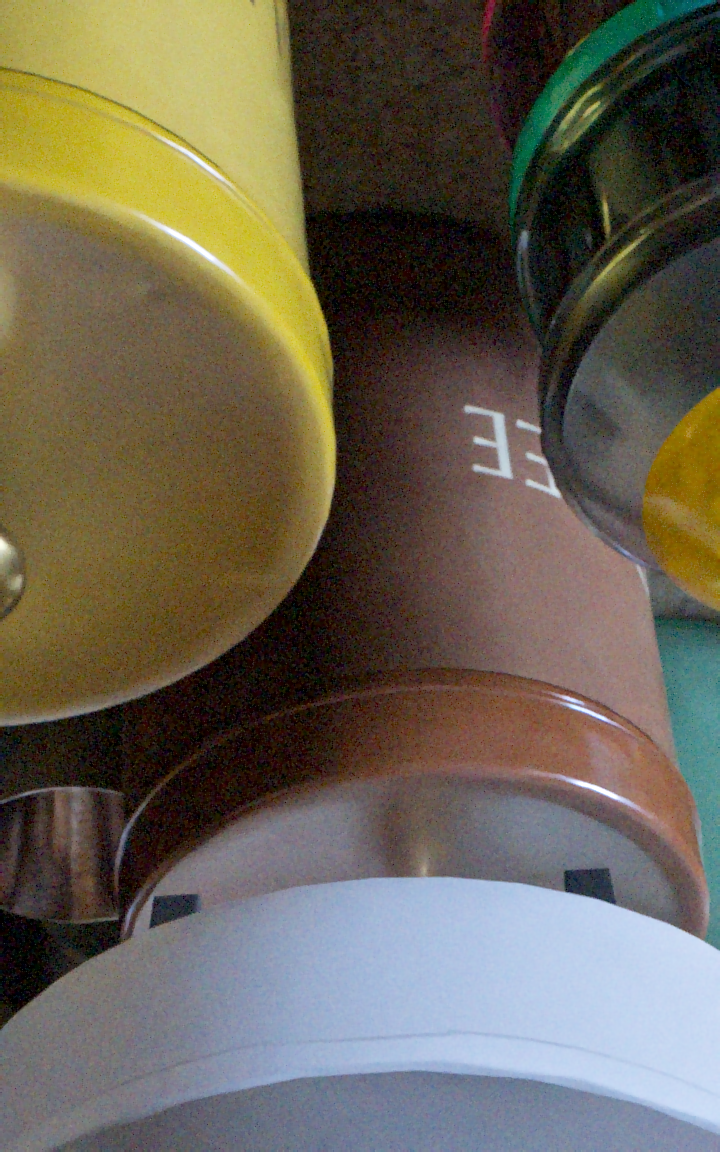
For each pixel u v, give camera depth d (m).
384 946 0.175
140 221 0.286
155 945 0.184
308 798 0.386
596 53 0.334
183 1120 0.135
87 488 0.324
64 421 0.313
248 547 0.337
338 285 0.440
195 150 0.303
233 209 0.301
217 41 0.320
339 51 0.420
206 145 0.305
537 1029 0.166
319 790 0.385
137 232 0.287
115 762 0.475
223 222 0.297
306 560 0.339
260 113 0.324
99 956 0.190
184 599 0.345
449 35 0.420
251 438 0.319
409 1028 0.165
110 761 0.475
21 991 0.501
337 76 0.425
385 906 0.181
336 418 0.423
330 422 0.318
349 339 0.432
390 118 0.434
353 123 0.434
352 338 0.432
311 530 0.334
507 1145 0.130
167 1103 0.137
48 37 0.295
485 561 0.410
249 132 0.318
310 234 0.447
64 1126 0.140
